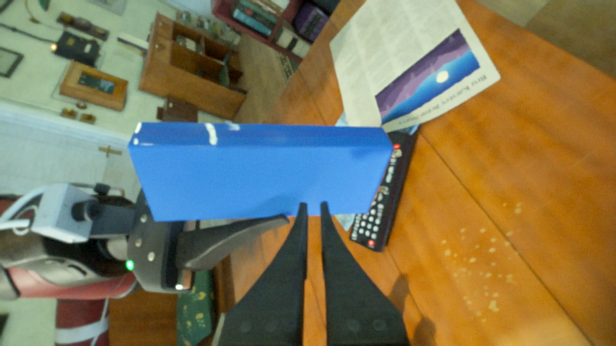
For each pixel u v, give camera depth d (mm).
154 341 1512
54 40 2448
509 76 303
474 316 281
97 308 700
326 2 1579
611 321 211
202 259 228
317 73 602
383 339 99
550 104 269
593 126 242
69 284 267
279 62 2517
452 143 336
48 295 314
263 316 109
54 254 225
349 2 565
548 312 239
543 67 280
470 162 316
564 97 262
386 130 389
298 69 672
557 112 264
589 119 245
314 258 484
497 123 302
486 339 269
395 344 98
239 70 3179
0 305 1303
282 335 102
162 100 2759
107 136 2166
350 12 555
